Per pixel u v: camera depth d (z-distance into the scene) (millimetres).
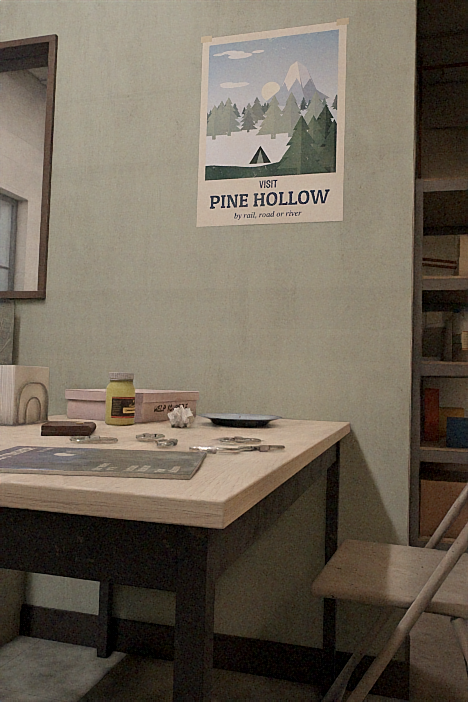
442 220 3609
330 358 1767
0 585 1879
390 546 1508
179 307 1904
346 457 1739
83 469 700
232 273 1862
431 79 4724
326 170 1799
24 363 2045
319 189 1801
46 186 2043
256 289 1839
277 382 1805
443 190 2885
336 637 1719
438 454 2826
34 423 1351
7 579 1911
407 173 1736
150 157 1960
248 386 1829
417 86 4820
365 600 1176
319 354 1776
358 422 1735
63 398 1998
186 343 1891
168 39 1966
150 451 884
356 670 1685
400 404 1706
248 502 664
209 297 1878
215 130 1902
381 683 1665
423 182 2910
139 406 1477
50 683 1677
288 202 1825
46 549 663
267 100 1861
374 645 1689
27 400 1338
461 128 4711
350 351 1752
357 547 1491
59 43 2078
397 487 1696
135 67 1993
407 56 1754
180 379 1890
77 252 2013
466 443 2843
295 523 1768
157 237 1937
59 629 1940
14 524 676
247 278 1848
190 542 611
